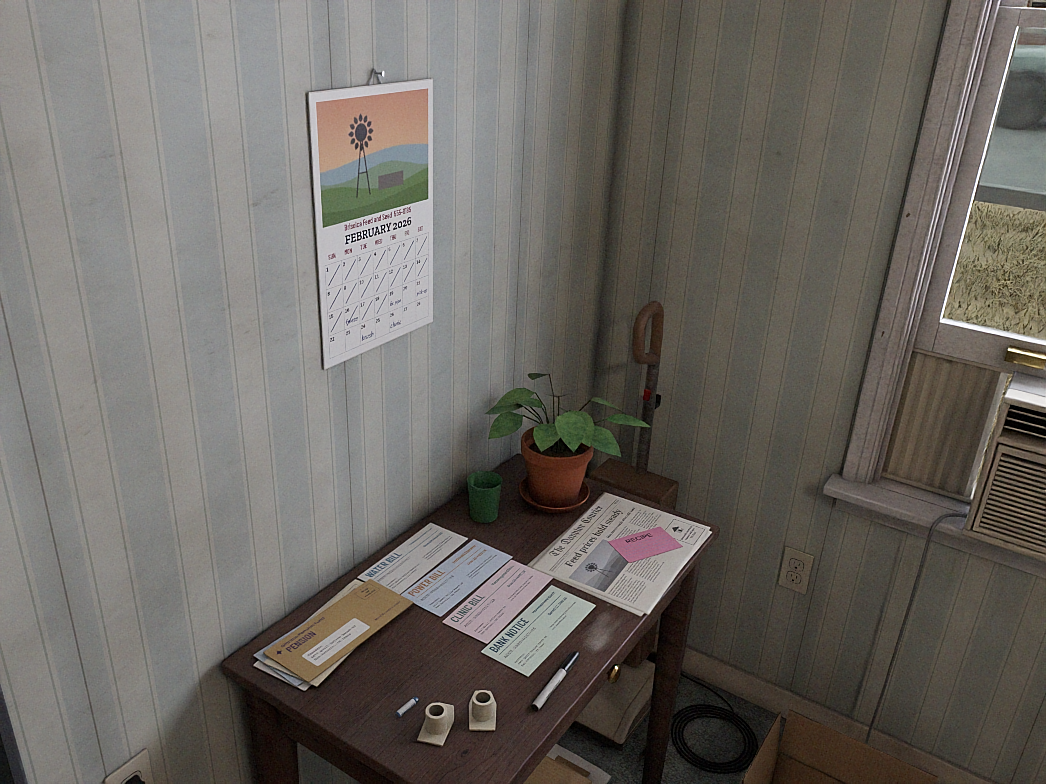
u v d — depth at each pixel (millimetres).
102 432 1122
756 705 2376
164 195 1105
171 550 1271
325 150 1305
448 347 1719
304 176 1290
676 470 2278
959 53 1611
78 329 1056
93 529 1150
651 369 2094
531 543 1723
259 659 1401
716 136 1925
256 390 1325
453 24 1475
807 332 1960
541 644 1465
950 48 1613
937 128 1669
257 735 1461
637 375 2246
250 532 1397
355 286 1440
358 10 1291
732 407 2126
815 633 2211
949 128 1665
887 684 2147
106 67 999
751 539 2222
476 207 1671
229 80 1139
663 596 1596
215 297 1214
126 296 1099
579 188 1982
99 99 1002
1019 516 1745
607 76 1951
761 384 2064
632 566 1669
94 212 1033
